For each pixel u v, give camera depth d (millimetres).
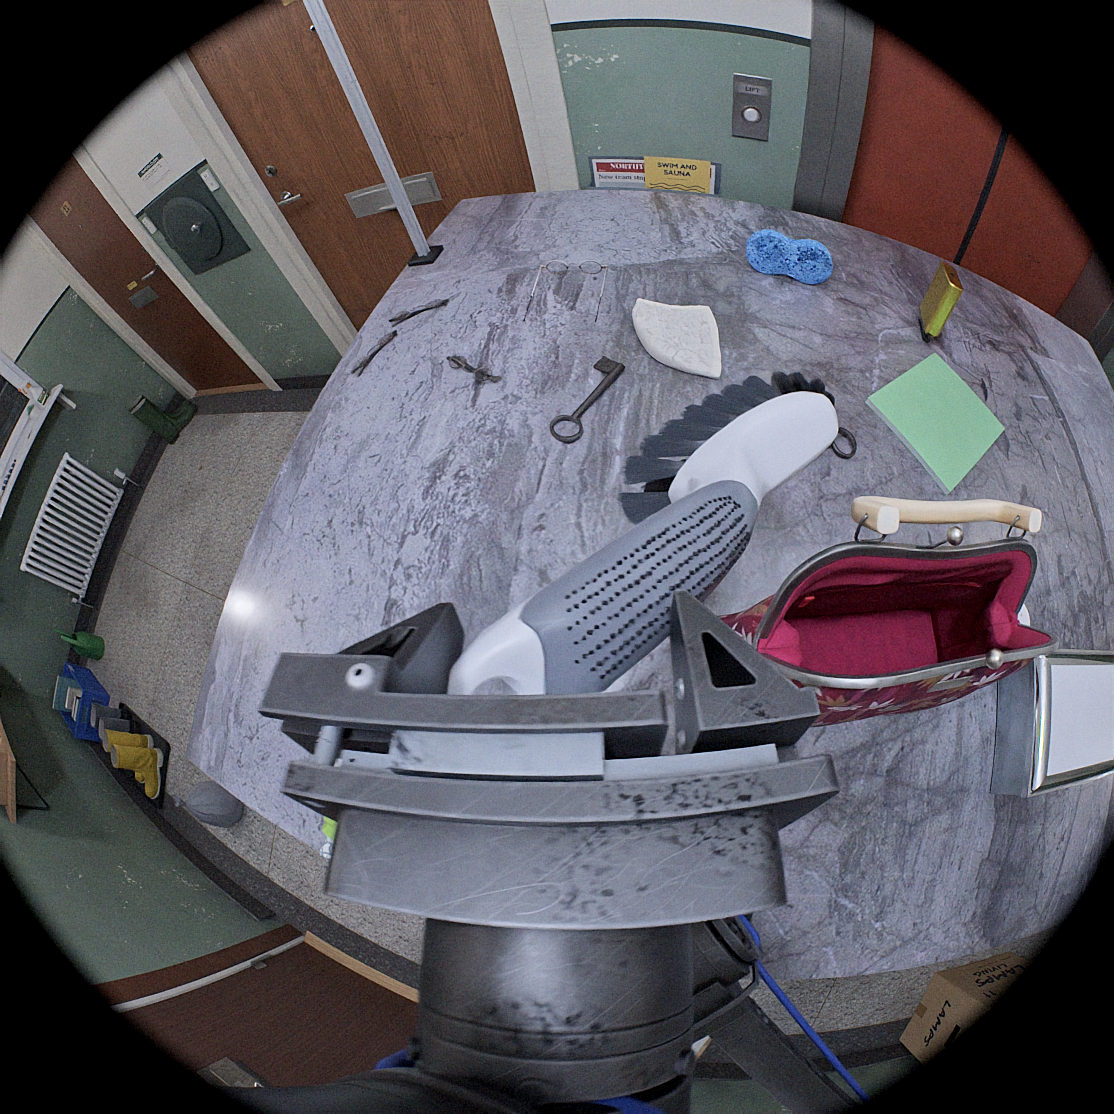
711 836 61
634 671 427
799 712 94
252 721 472
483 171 867
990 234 556
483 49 518
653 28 405
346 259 1218
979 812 287
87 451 1664
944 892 263
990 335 498
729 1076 630
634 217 714
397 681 92
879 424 474
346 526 547
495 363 604
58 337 1211
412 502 541
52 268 959
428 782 70
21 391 1098
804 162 592
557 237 716
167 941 633
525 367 592
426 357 637
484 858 63
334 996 816
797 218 666
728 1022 153
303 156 801
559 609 128
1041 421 423
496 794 68
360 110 428
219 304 1418
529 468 529
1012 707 295
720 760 74
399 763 75
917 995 623
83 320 1342
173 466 2063
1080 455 384
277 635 509
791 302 571
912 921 262
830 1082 108
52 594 1525
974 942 214
